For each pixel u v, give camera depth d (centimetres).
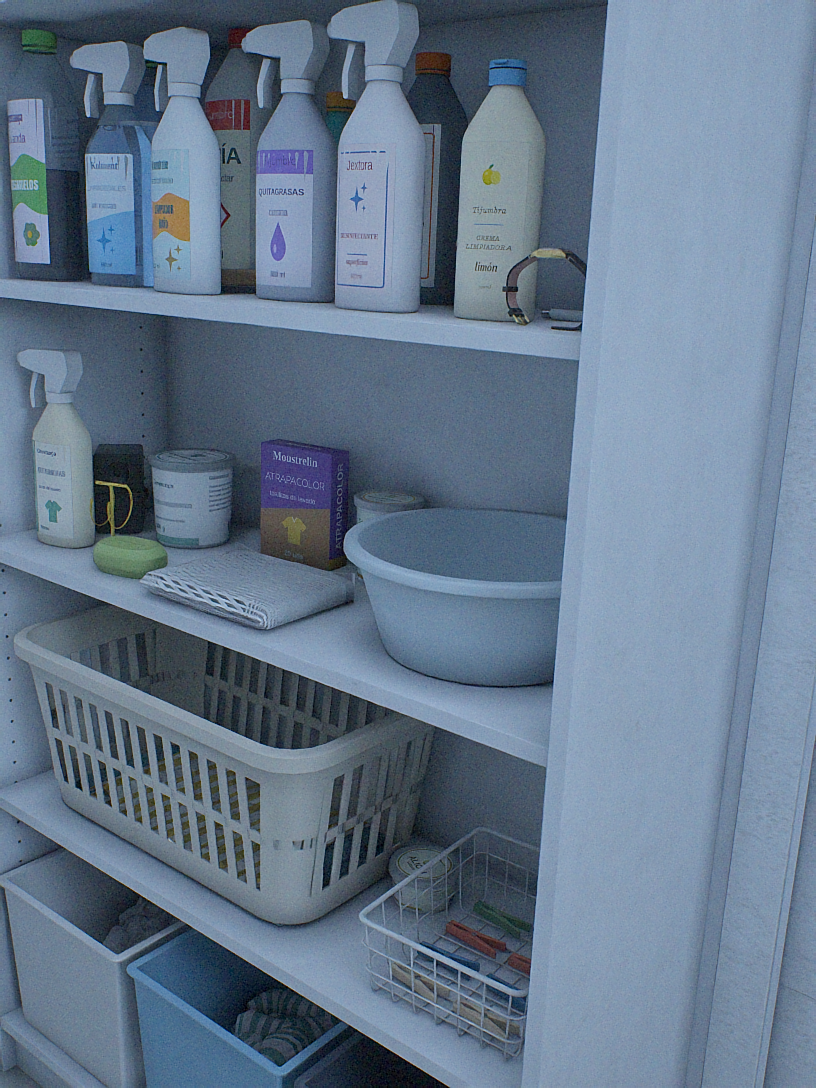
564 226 118.4
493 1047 110.1
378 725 123.4
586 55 113.2
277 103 131.0
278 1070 123.7
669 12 78.8
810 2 97.2
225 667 169.0
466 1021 109.2
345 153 101.5
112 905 174.4
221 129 131.1
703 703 110.5
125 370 159.5
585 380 82.0
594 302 80.4
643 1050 116.9
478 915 131.7
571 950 97.6
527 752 93.4
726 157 90.4
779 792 115.2
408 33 97.5
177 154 115.4
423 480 137.2
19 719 157.2
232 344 154.9
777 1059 125.9
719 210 91.3
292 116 109.5
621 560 90.1
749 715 116.9
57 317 149.2
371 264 101.5
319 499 137.2
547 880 93.0
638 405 87.0
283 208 111.4
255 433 155.2
